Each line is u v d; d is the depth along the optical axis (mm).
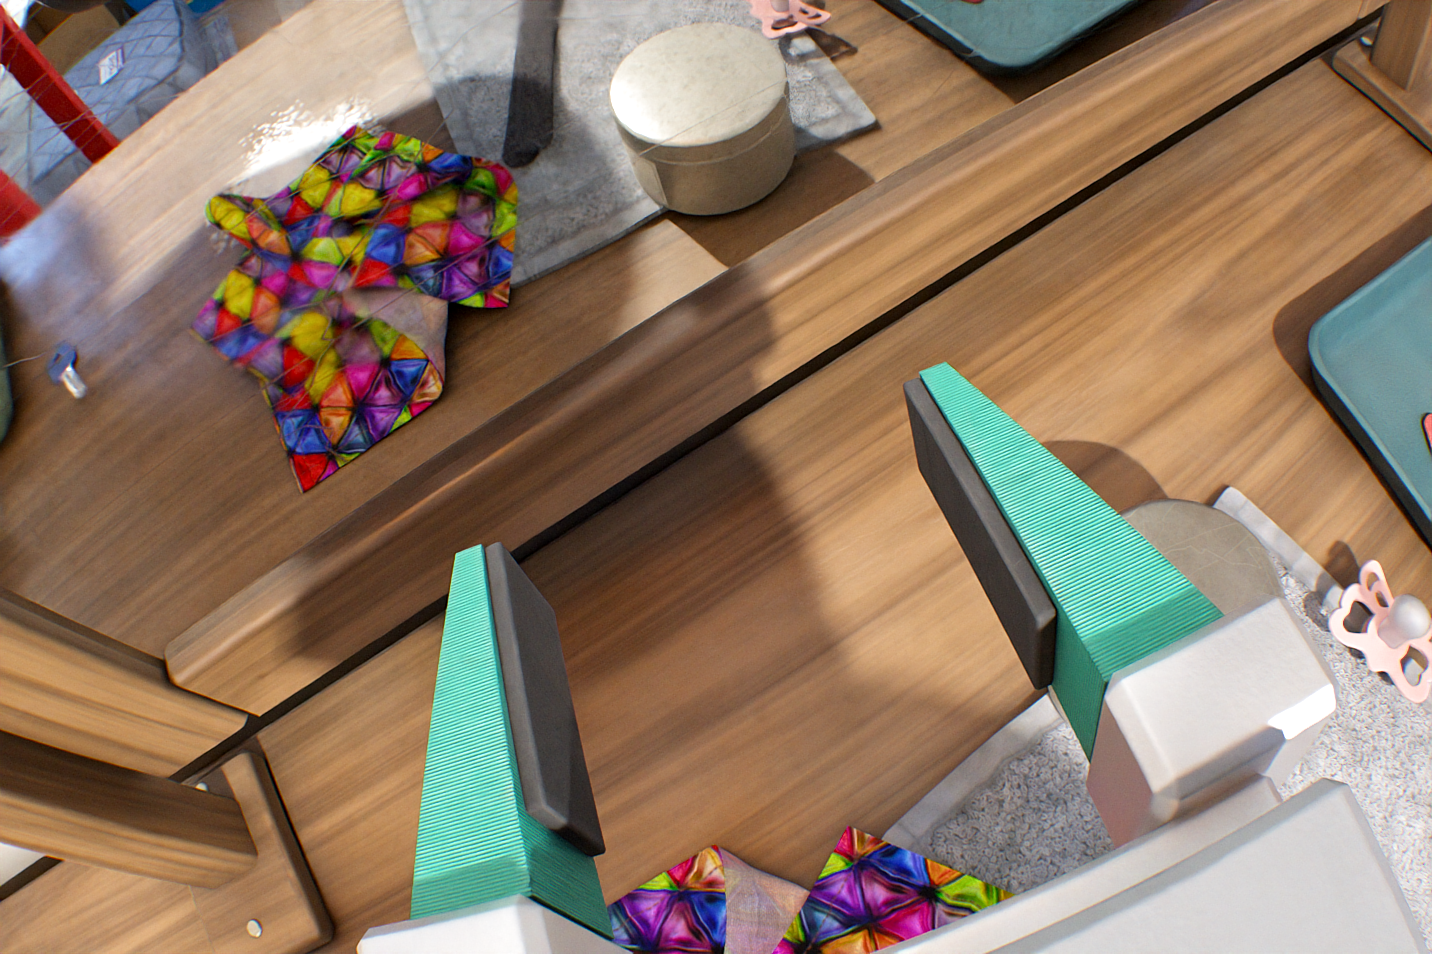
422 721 347
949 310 384
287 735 354
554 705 92
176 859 276
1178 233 380
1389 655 267
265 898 306
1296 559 302
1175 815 62
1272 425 331
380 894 317
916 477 354
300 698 399
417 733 345
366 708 354
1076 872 63
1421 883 234
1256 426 333
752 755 319
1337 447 321
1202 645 65
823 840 300
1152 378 352
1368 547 300
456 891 71
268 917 303
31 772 215
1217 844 52
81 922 327
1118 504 332
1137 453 339
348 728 351
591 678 343
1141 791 63
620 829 315
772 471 367
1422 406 314
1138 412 347
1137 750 62
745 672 333
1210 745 60
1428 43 341
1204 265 370
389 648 366
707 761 321
